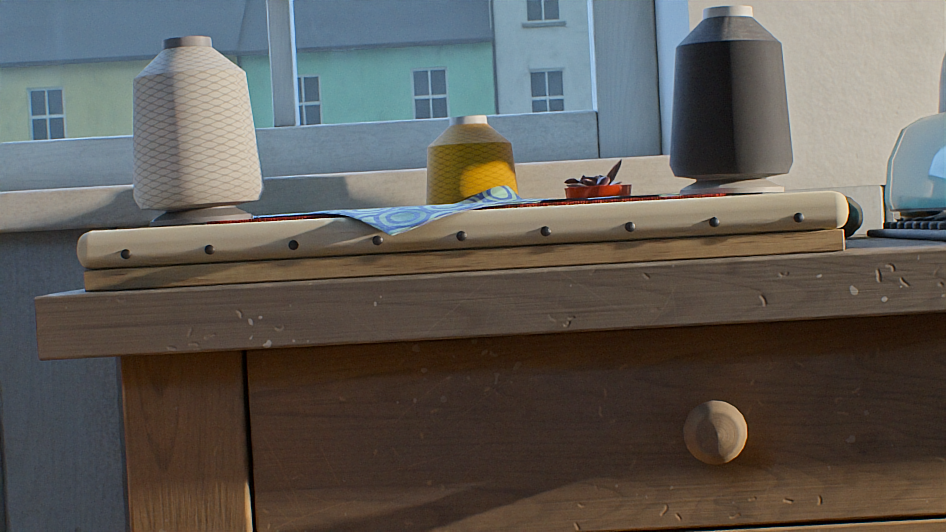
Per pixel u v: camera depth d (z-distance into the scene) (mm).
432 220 868
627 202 882
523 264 880
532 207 883
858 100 1320
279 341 859
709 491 893
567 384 892
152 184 907
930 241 982
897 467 891
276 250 879
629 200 904
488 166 1203
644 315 857
